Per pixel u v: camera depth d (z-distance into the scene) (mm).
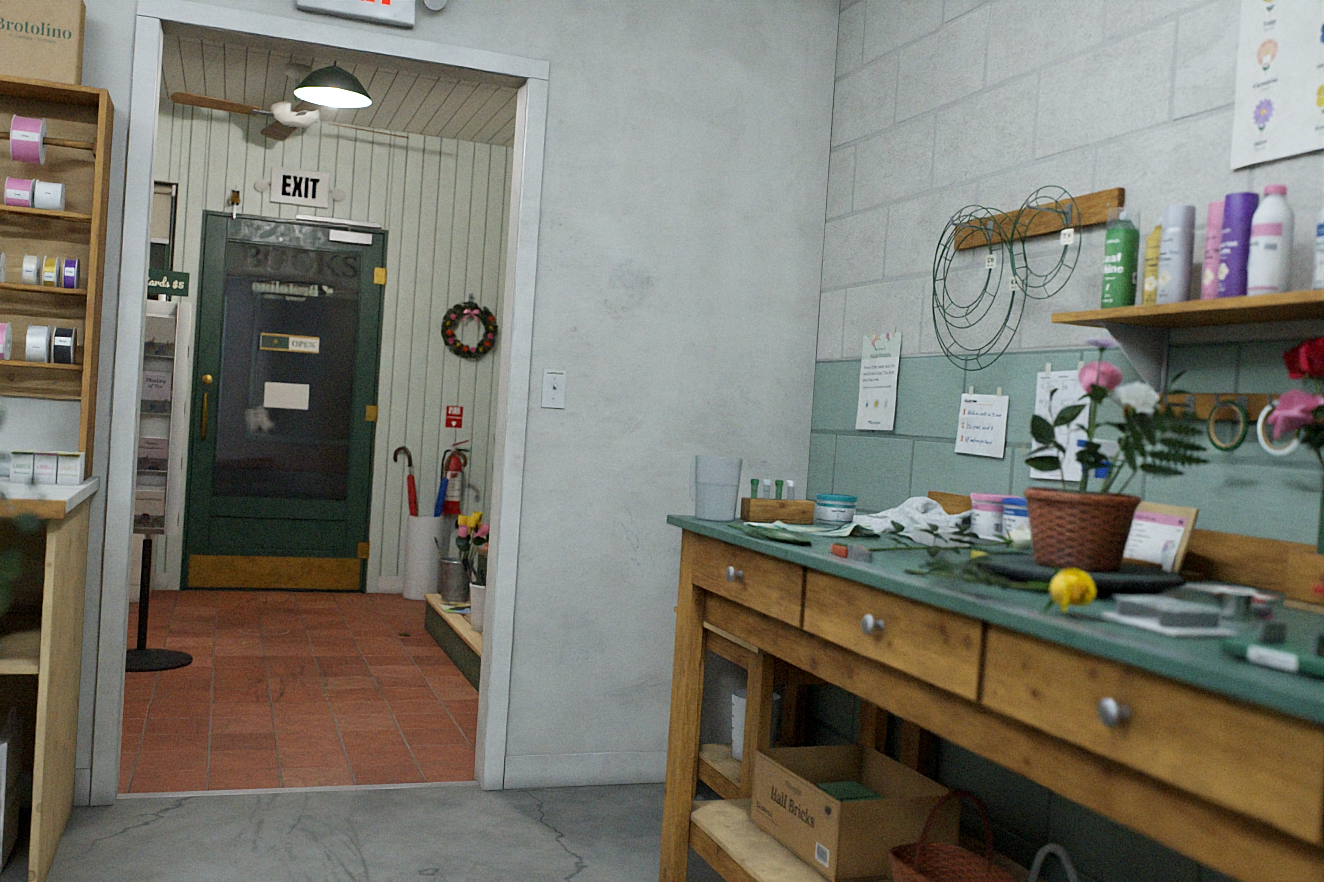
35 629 2935
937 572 2085
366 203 7004
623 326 3688
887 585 1967
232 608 6292
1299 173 2159
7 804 2777
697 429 3783
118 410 3205
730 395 3816
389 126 6951
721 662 3841
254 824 3170
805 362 3900
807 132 3871
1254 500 2213
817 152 3886
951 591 1827
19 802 2952
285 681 4778
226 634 5618
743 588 2568
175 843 2999
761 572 2487
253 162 6786
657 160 3704
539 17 3563
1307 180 2142
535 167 3560
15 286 2984
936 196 3289
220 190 6733
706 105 3751
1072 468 2682
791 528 2734
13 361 2989
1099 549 1940
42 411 3157
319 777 3601
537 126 3558
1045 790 2719
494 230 7263
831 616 2194
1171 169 2459
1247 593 1669
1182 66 2445
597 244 3650
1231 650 1388
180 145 6654
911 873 2278
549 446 3624
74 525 2880
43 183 3012
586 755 3688
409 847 3083
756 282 3831
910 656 1938
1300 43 2161
